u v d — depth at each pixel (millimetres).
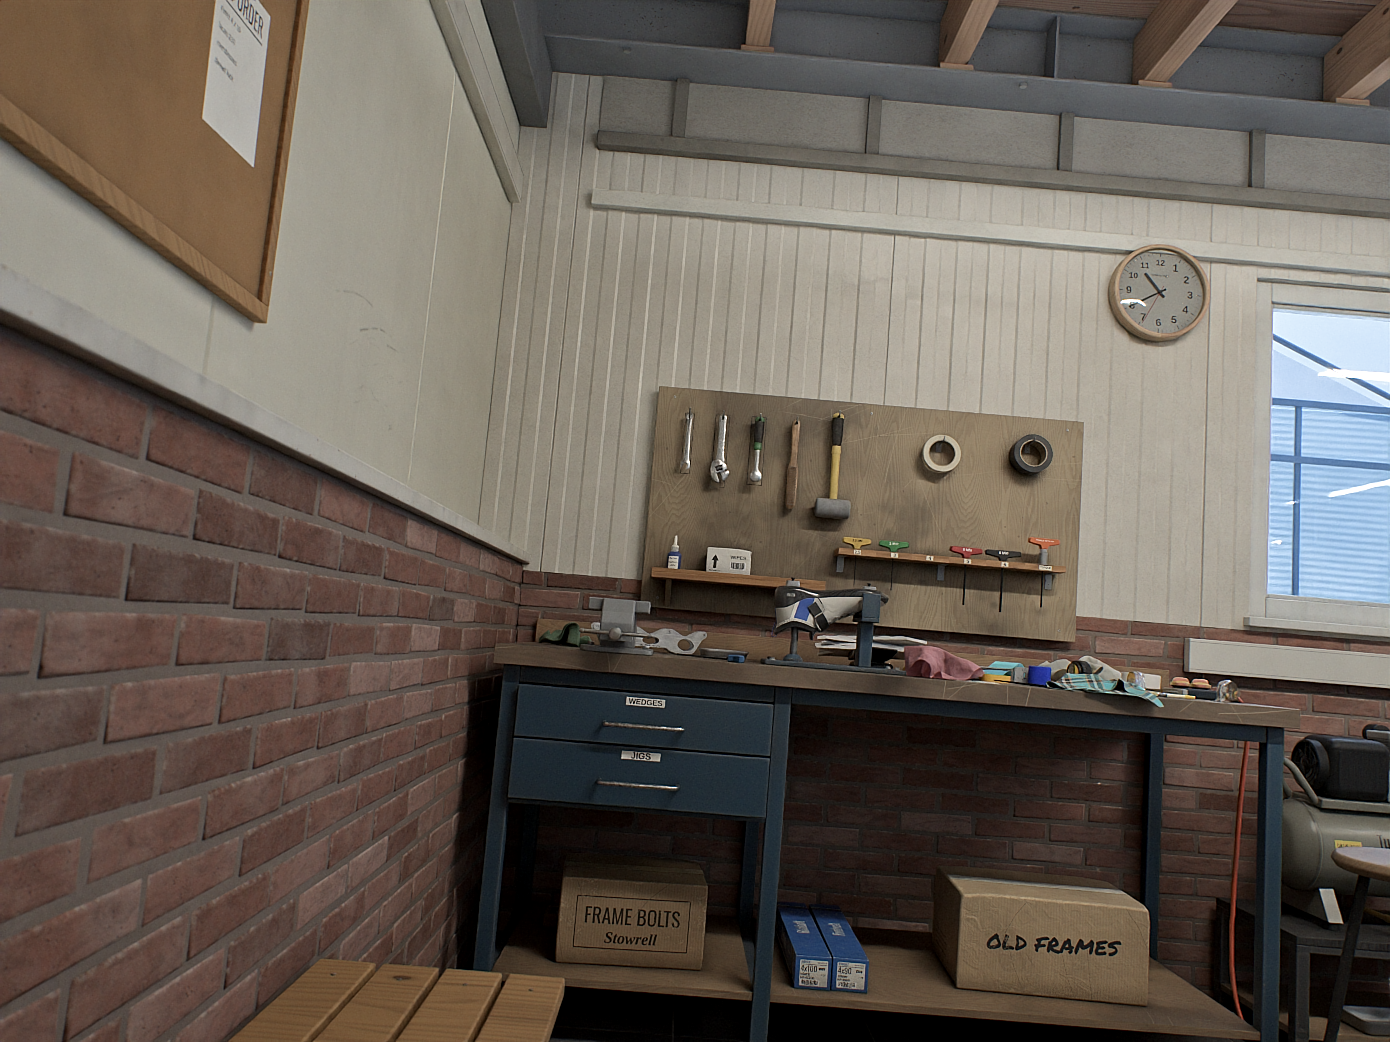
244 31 1335
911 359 3207
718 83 3270
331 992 1361
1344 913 2922
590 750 2392
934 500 3121
